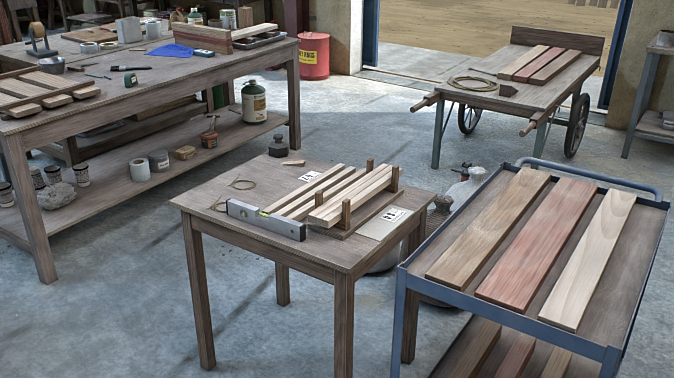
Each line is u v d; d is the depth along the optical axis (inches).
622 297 57.54
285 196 75.87
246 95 153.56
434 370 81.42
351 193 72.44
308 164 87.48
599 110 195.61
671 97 168.79
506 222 67.74
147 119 162.36
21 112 96.74
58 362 90.64
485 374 81.25
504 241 66.44
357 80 223.24
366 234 69.12
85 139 149.30
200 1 257.77
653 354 93.38
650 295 106.92
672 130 156.64
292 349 93.65
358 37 226.35
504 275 58.49
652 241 66.73
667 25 162.50
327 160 158.09
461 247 62.96
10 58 137.61
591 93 211.72
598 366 82.81
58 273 111.28
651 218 71.38
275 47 143.63
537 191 74.86
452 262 60.43
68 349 93.19
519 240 64.31
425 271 61.13
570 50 168.63
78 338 95.46
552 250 62.60
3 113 100.59
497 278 58.03
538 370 82.01
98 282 108.89
